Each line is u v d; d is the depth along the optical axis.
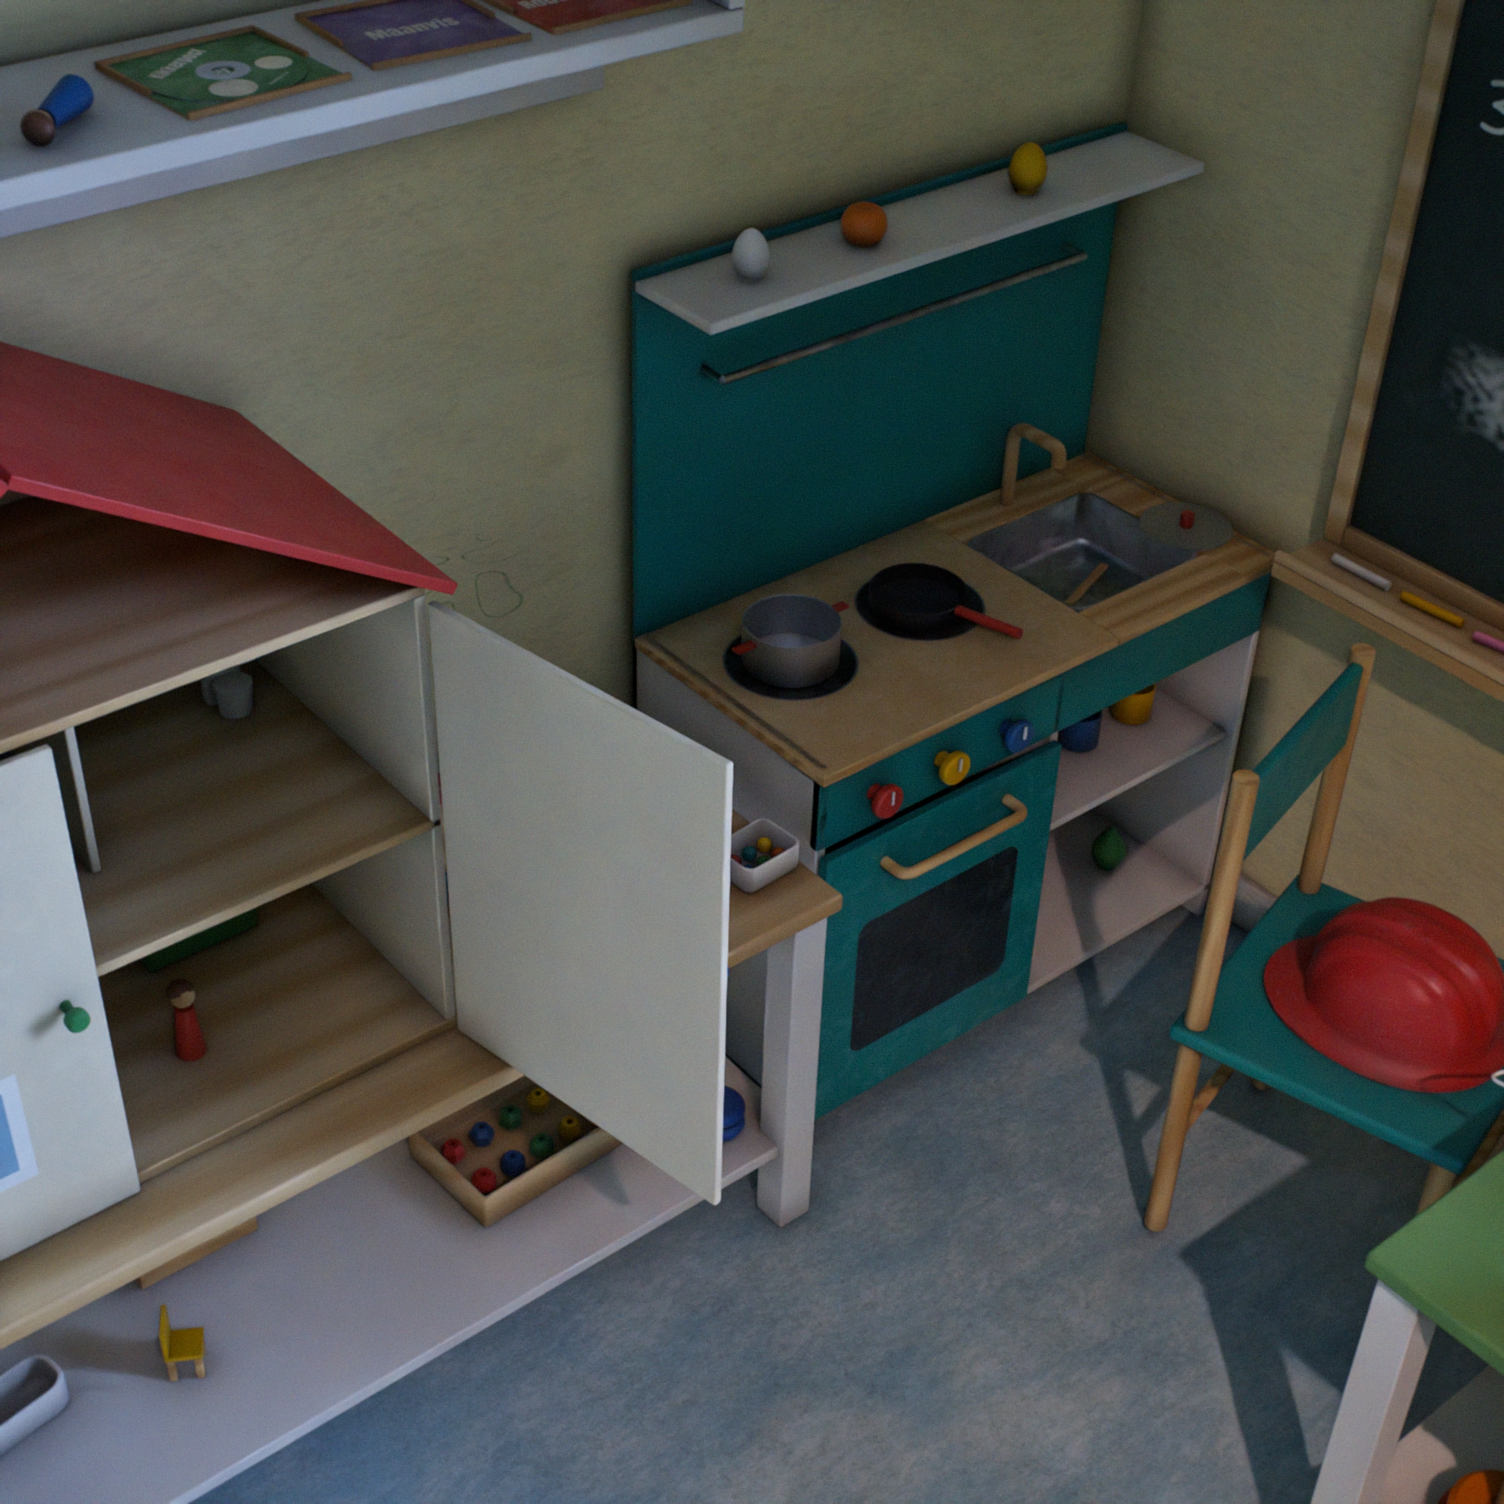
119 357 1.745
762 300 1.993
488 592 2.124
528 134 1.893
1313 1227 2.317
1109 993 2.602
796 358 2.153
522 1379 2.135
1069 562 2.520
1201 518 2.470
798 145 2.100
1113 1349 2.182
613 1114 1.778
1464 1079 2.061
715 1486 2.044
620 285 2.042
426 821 1.755
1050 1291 2.239
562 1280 2.102
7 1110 1.605
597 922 1.668
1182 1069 2.153
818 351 2.169
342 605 1.603
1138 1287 2.246
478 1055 1.871
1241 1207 2.337
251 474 1.642
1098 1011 2.577
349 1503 2.019
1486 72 1.996
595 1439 2.082
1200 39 2.271
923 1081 2.477
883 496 2.395
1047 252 2.373
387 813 1.762
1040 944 2.591
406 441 1.970
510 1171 2.174
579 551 2.176
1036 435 2.403
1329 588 2.252
